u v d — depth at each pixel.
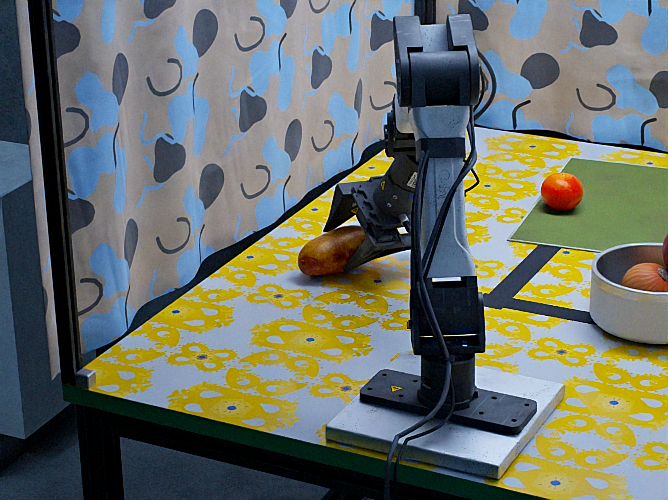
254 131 2.446
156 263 2.275
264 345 2.152
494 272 2.350
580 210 2.551
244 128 2.425
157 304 3.445
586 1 2.767
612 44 2.771
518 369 2.078
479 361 2.100
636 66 2.774
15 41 3.358
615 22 2.756
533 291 2.290
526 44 2.847
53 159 1.943
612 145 2.891
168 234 2.278
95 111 2.053
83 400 2.058
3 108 3.432
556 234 2.466
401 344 2.148
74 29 1.995
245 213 2.471
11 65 3.384
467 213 2.555
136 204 2.212
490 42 2.861
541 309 2.236
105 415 2.064
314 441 1.922
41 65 1.908
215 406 2.004
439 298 1.900
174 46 2.203
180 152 2.260
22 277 3.147
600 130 2.831
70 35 1.992
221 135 2.383
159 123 2.213
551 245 2.429
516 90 2.878
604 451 1.890
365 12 2.743
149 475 3.303
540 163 2.750
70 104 2.019
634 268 2.156
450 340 1.938
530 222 2.510
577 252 2.410
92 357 3.419
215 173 2.393
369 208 2.287
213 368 2.095
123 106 2.135
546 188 2.530
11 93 3.410
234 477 3.291
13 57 3.374
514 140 2.856
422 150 1.907
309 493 3.231
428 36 1.998
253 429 1.953
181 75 2.232
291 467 1.964
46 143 1.943
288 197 2.576
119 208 2.138
